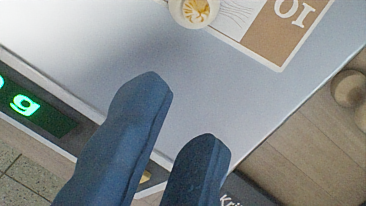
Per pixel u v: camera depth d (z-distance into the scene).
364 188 0.450
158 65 0.263
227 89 0.274
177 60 0.263
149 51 0.259
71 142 0.338
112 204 0.124
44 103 0.305
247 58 0.266
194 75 0.268
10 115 0.332
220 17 0.247
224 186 0.413
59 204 0.127
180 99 0.275
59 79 0.262
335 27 0.262
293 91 0.279
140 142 0.142
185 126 0.284
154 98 0.156
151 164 0.330
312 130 0.413
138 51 0.258
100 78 0.264
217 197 0.163
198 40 0.258
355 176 0.442
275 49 0.259
